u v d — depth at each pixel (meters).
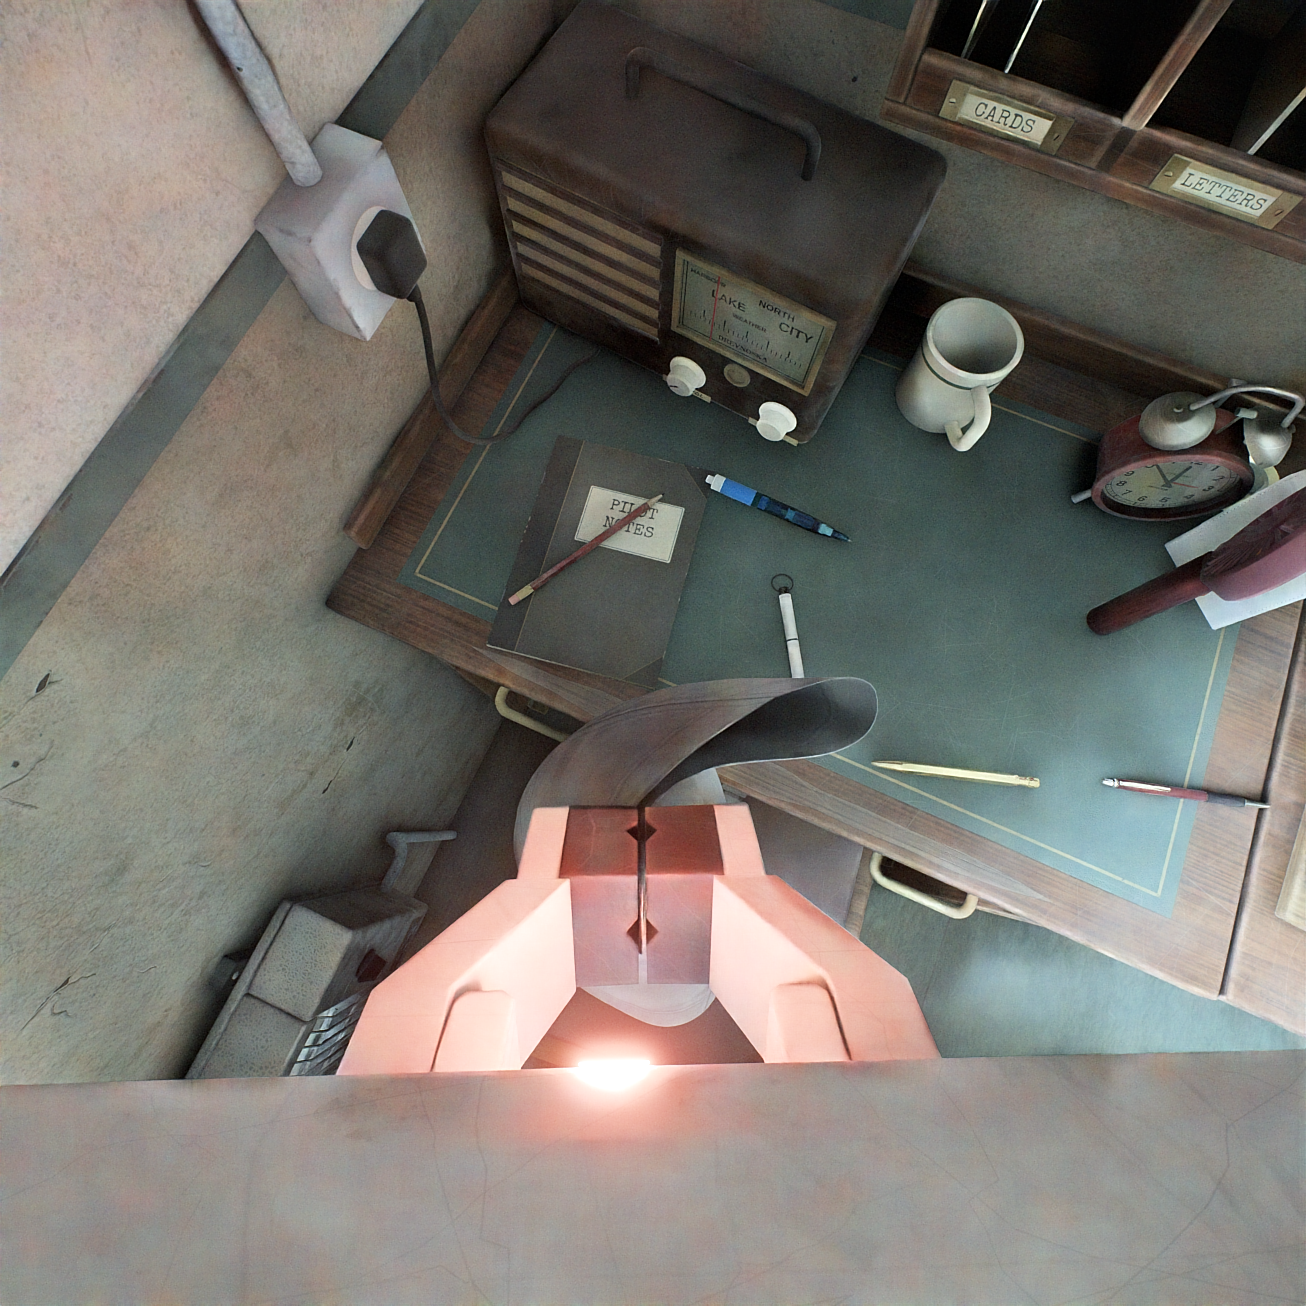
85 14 0.287
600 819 0.094
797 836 0.848
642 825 0.099
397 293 0.449
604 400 0.668
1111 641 0.616
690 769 0.181
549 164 0.492
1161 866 0.569
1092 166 0.389
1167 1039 1.231
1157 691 0.605
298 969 0.723
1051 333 0.654
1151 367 0.643
